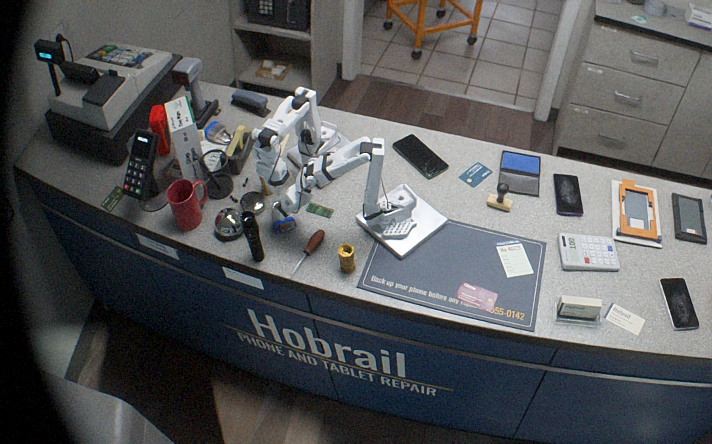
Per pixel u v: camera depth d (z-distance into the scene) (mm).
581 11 2751
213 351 1471
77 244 1136
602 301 1251
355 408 1689
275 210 1158
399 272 1149
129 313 1402
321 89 2777
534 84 3461
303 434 1536
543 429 1621
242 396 1539
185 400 1412
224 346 1423
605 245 1361
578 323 1188
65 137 979
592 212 1457
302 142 1181
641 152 2945
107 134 987
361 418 1669
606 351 1170
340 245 1080
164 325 1403
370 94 2970
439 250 1226
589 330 1182
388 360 1335
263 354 1414
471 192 1391
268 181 1024
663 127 2830
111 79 1001
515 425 1605
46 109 1013
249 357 1449
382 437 1643
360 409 1693
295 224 1133
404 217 1211
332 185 1271
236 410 1488
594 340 1165
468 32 3732
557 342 1146
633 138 2882
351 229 1195
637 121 2808
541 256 1298
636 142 2900
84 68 953
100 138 983
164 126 1091
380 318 1188
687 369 1315
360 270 1123
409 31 3557
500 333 1127
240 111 1350
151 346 1488
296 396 1633
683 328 1242
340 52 2897
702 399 1451
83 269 1244
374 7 3688
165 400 1367
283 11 2374
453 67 3372
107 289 1306
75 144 997
